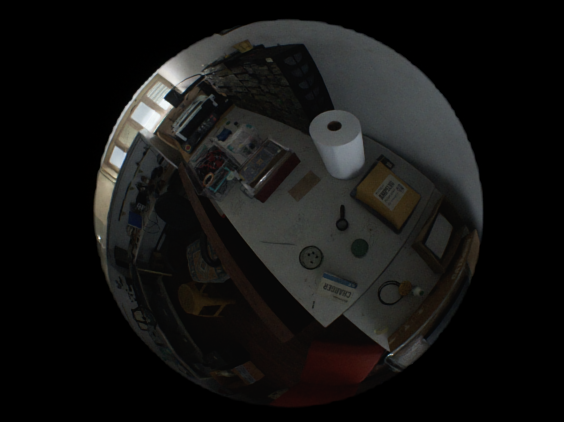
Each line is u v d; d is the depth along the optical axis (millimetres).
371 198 638
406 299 536
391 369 602
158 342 874
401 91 357
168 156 1393
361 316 597
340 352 743
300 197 839
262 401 841
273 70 524
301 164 894
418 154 578
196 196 1092
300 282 728
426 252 477
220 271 1272
